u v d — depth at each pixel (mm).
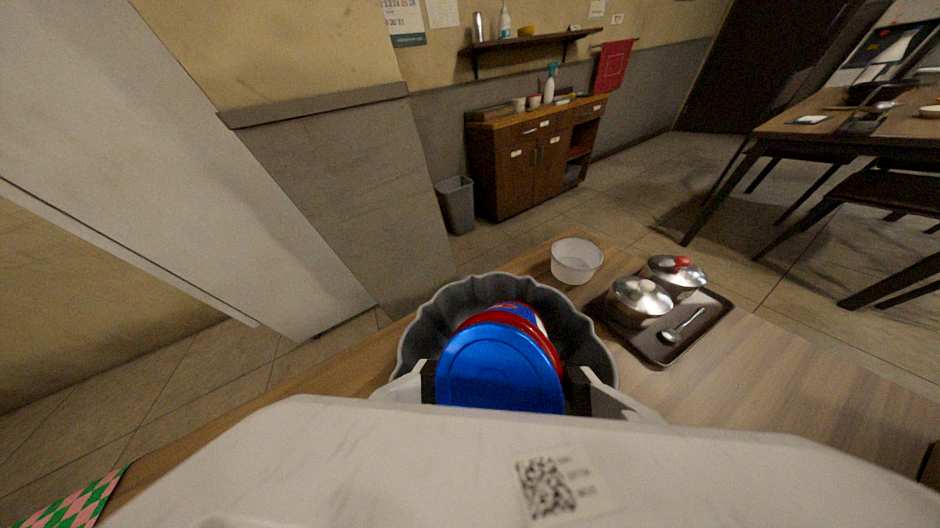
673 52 2257
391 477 51
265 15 272
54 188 502
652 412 76
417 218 551
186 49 257
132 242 612
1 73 406
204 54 265
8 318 953
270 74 300
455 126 1504
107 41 440
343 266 996
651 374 270
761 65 2271
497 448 57
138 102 496
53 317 1021
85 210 541
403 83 378
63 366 1137
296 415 72
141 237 616
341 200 434
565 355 283
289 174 369
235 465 56
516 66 1495
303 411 74
